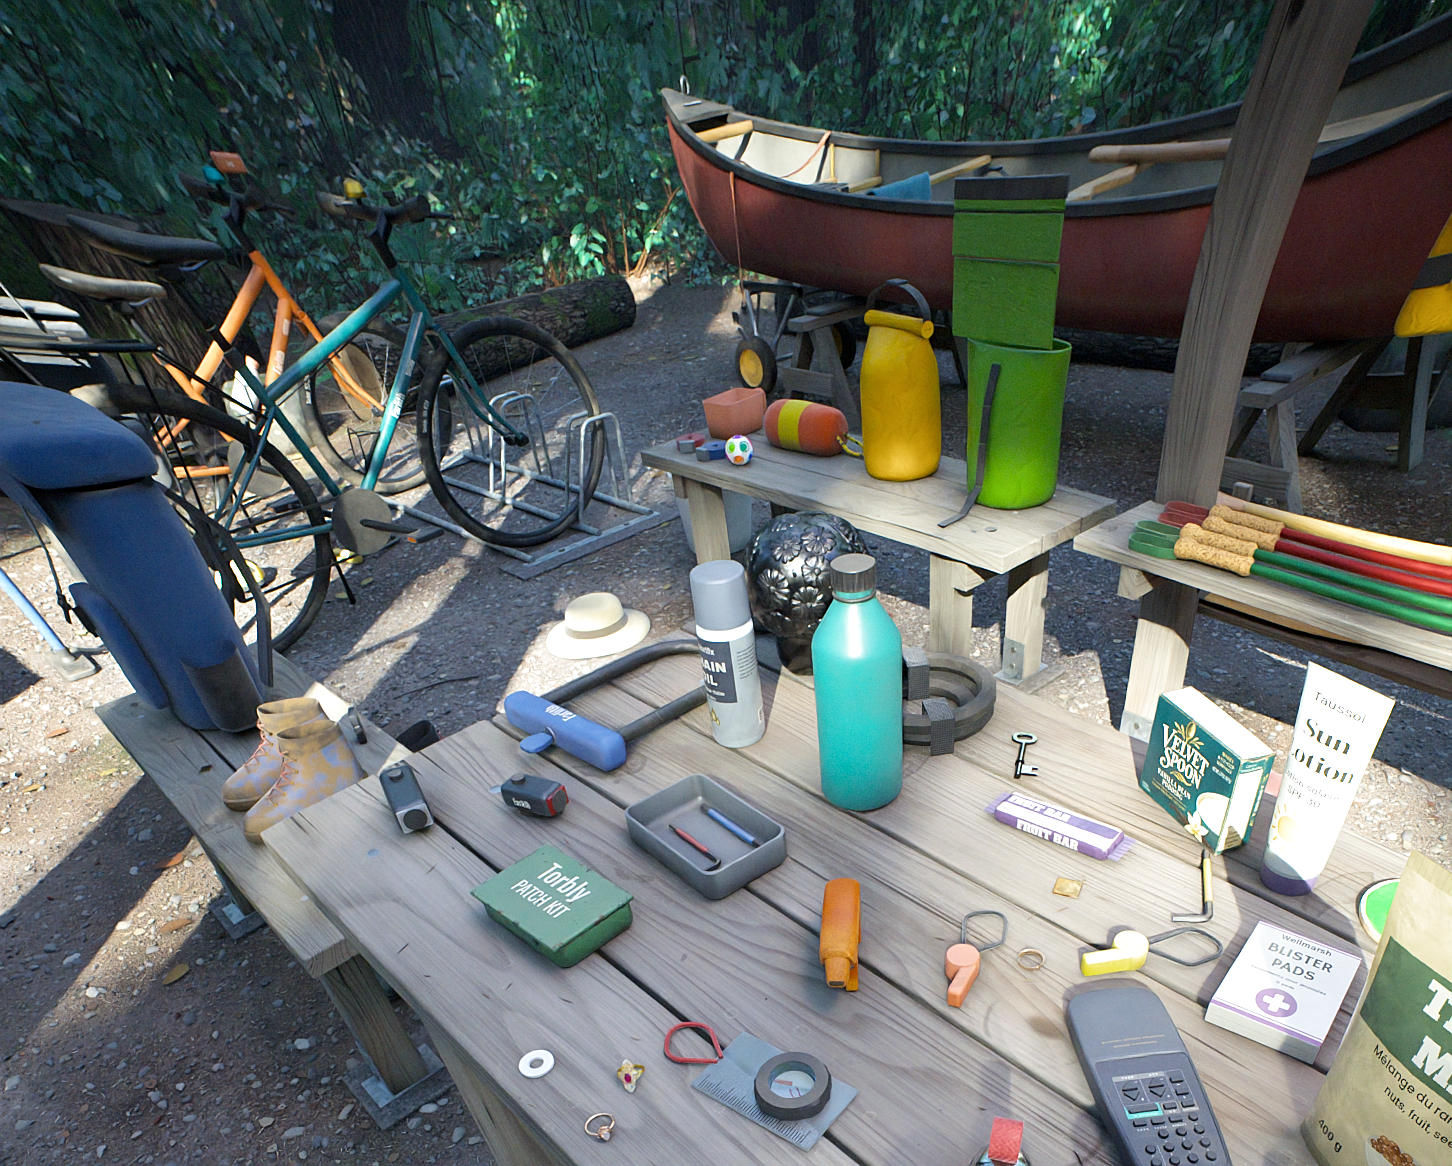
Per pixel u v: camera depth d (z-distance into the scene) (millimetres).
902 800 871
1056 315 3202
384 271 6347
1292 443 2878
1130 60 5695
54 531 1506
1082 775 874
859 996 711
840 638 757
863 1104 643
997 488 2095
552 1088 675
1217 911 740
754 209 3911
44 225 4565
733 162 3903
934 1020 689
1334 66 1480
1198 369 1669
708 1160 623
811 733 959
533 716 964
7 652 3215
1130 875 777
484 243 7504
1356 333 2782
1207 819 776
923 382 2140
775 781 908
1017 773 869
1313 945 683
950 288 3384
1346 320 2738
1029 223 1754
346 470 3828
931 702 909
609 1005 725
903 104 8468
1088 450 3713
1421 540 2959
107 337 4776
